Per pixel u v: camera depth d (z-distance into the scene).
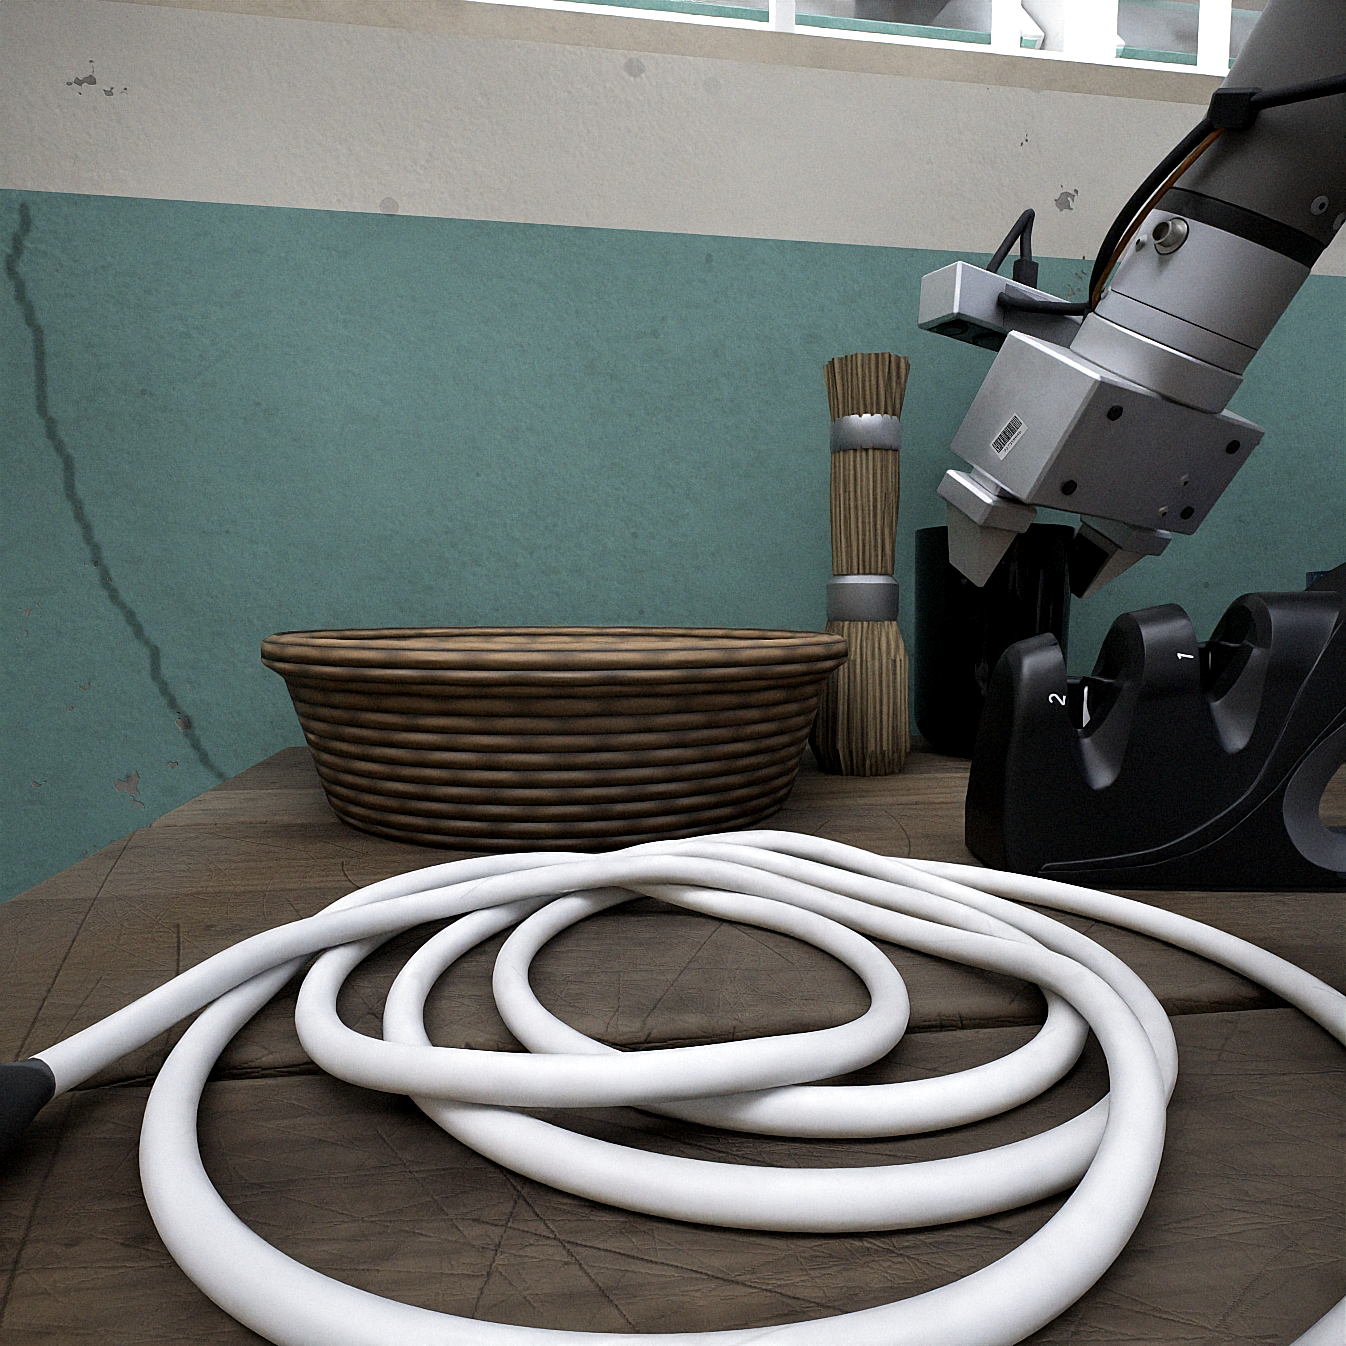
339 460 0.460
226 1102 0.130
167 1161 0.106
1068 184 0.506
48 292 0.435
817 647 0.279
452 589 0.473
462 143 0.457
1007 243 0.442
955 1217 0.103
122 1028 0.132
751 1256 0.100
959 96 0.493
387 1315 0.083
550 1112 0.128
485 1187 0.112
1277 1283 0.096
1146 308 0.343
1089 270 0.511
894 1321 0.083
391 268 0.457
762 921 0.199
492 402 0.469
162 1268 0.098
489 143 0.459
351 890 0.227
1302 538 0.543
